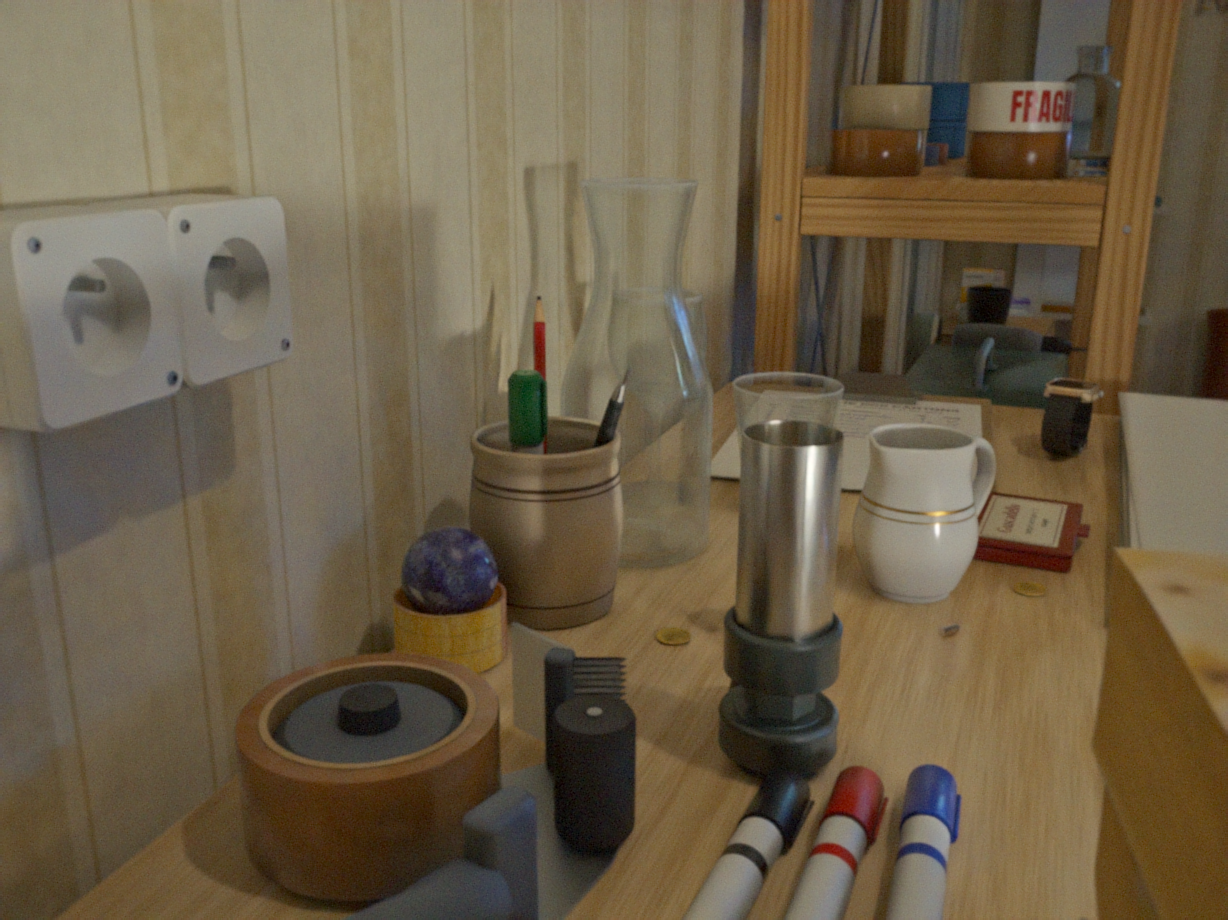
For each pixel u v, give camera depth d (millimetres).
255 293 459
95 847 455
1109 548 760
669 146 1027
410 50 609
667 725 539
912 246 3598
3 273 346
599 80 858
